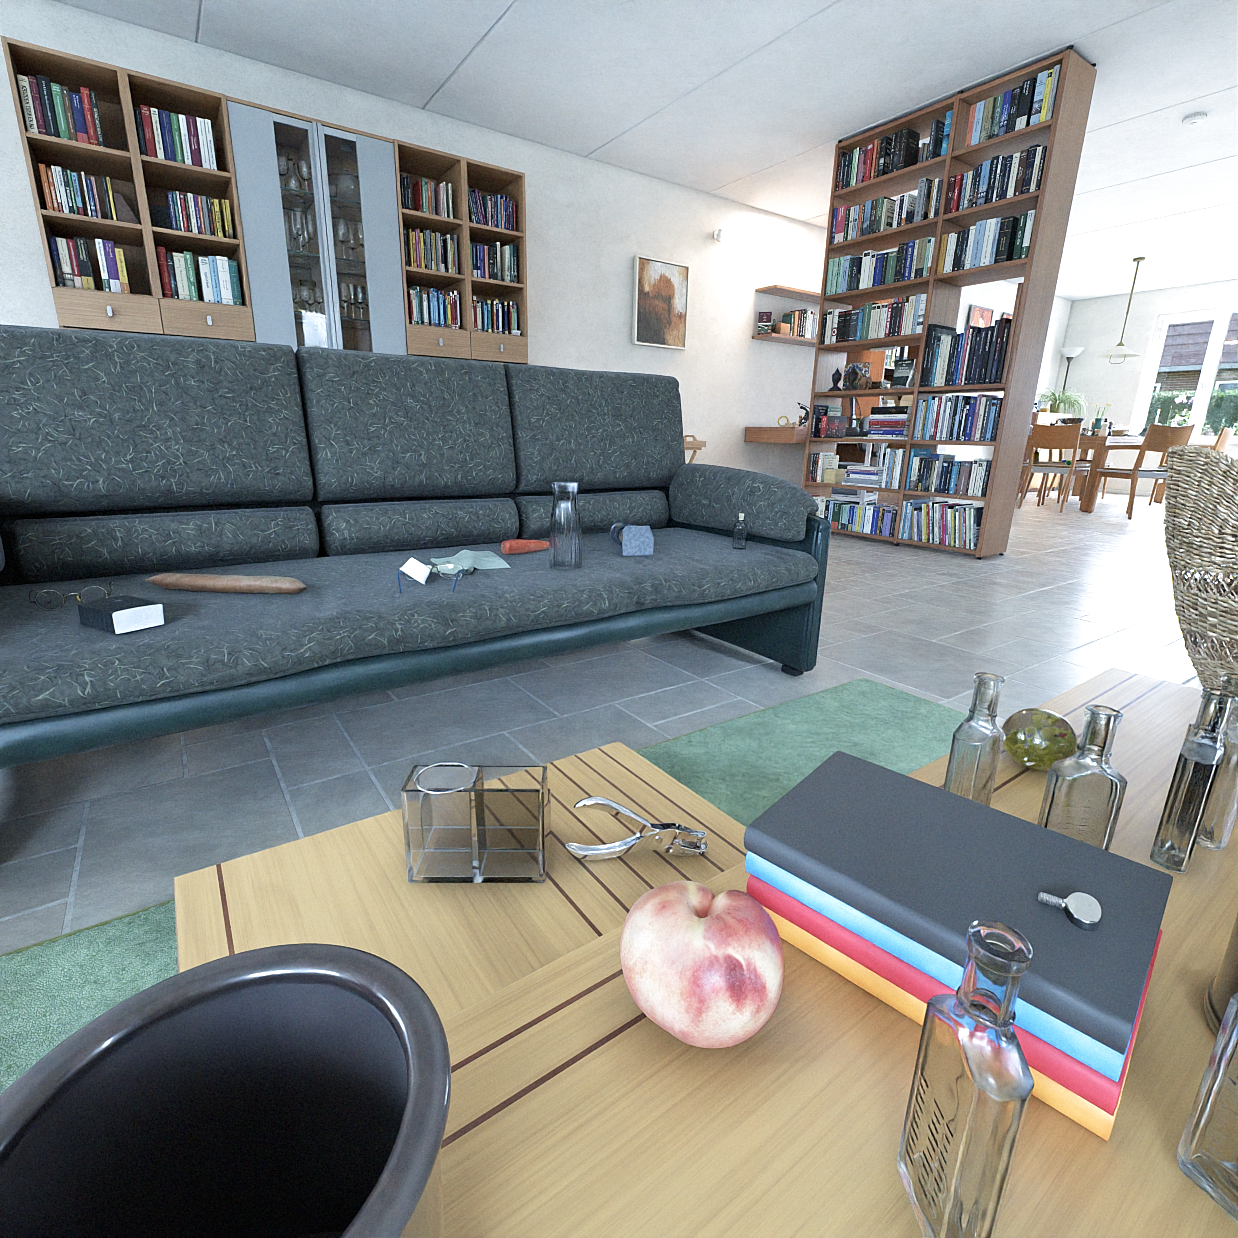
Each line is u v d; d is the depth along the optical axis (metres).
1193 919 0.477
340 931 0.505
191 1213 0.243
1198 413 8.301
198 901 0.534
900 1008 0.388
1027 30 3.124
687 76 3.579
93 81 3.002
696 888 0.396
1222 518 0.643
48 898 1.008
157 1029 0.221
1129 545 4.591
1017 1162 0.315
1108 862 0.389
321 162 3.401
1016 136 3.479
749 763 1.441
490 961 0.479
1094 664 2.143
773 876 0.430
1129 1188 0.305
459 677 1.935
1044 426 6.526
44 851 1.119
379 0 2.988
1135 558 4.087
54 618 1.089
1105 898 0.364
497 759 1.457
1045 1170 0.312
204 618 1.114
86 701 0.924
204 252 3.477
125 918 0.955
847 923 0.396
